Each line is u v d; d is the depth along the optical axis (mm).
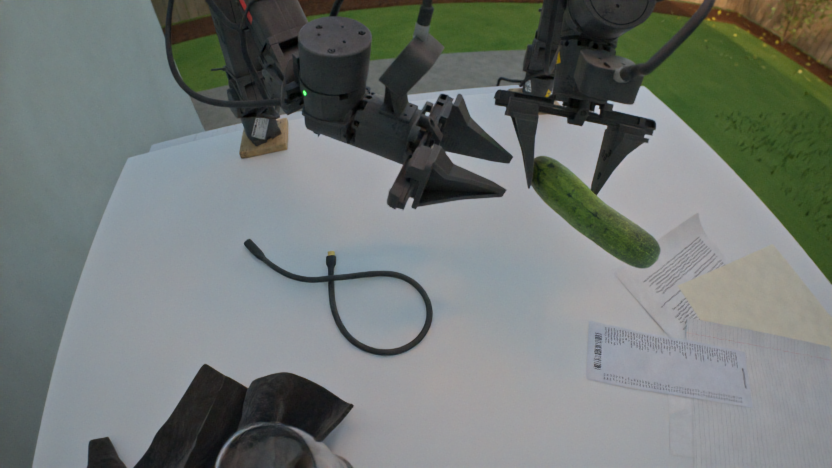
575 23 279
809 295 427
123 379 364
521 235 508
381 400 369
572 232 512
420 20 251
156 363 381
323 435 303
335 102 303
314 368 389
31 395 554
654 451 320
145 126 1241
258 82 390
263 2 314
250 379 378
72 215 797
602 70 234
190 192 567
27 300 603
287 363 392
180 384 368
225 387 343
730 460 301
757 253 483
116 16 1026
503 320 427
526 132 339
